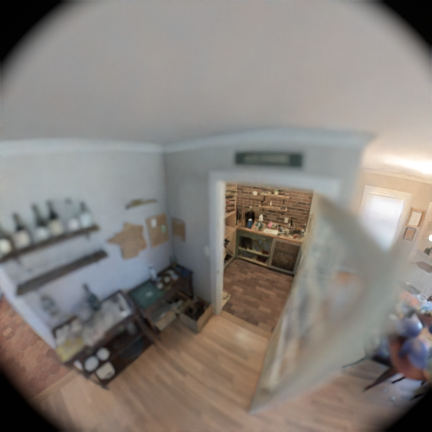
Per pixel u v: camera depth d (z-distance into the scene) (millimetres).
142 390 903
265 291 2430
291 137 863
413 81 145
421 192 1534
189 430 623
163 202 1739
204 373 1170
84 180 934
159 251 1813
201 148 1304
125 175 1249
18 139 413
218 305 1919
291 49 204
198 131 977
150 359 1247
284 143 923
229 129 925
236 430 636
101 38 140
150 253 1688
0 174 410
